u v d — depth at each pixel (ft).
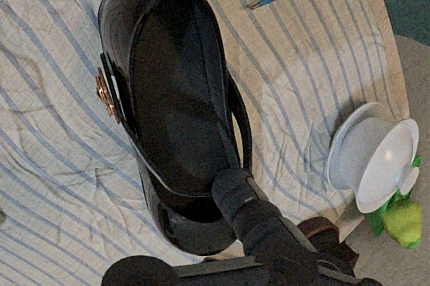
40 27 0.426
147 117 0.520
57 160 0.556
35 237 0.605
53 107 0.506
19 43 0.419
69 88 0.506
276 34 0.641
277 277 0.195
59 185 0.581
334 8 0.671
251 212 0.312
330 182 0.861
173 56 0.475
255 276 0.194
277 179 0.862
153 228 0.748
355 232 1.309
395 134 0.684
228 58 0.621
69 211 0.619
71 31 0.459
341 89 0.813
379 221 1.040
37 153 0.528
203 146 0.642
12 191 0.532
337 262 0.244
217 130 0.603
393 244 1.140
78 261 0.694
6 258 0.588
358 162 0.731
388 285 1.034
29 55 0.440
